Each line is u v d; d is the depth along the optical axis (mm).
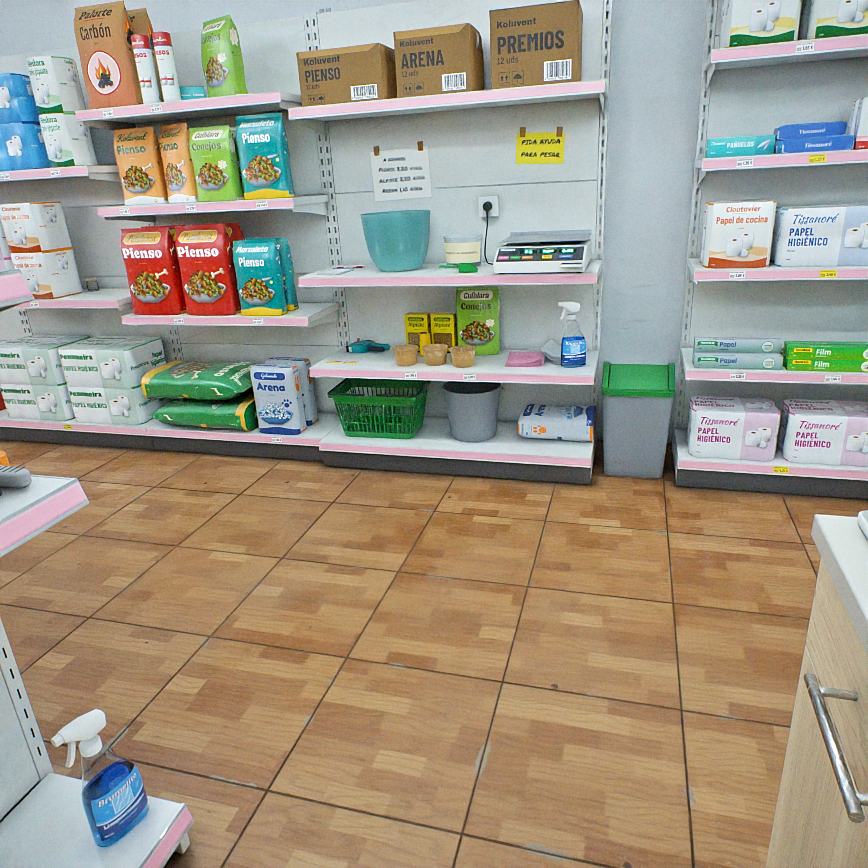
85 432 3572
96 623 2100
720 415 2625
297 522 2662
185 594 2226
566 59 2374
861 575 677
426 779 1490
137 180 3054
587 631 1939
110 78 2809
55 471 3295
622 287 3021
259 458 3313
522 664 1823
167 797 1481
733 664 1780
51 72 2900
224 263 2993
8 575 2399
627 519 2546
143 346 3440
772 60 2326
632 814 1383
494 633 1953
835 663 732
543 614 2025
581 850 1315
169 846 1245
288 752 1581
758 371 2497
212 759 1573
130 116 2918
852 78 2391
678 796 1416
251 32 2907
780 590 2075
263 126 2716
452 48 2459
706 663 1789
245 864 1324
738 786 1432
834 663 735
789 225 2329
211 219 3280
